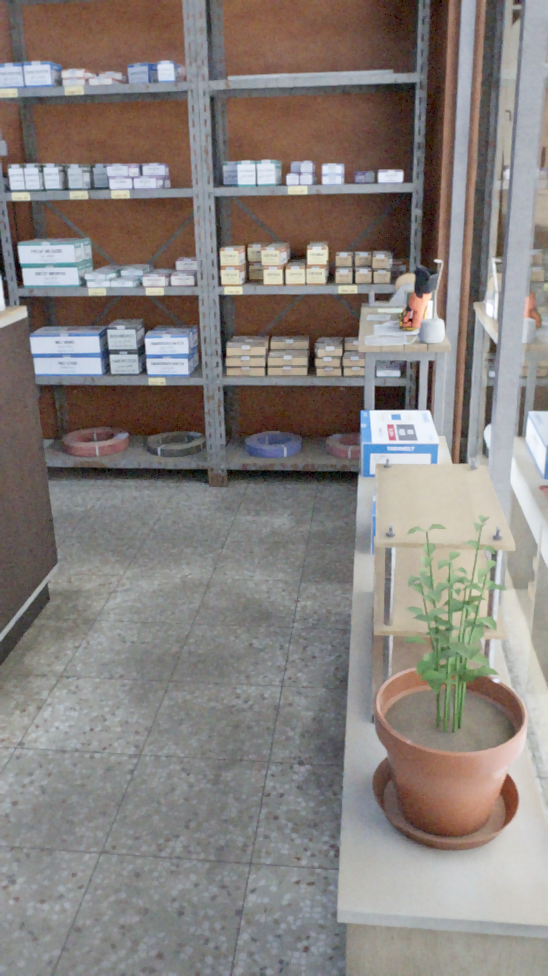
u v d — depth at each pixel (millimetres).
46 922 1506
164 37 3342
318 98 3357
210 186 3144
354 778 1036
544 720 2019
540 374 3646
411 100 3313
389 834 947
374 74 2951
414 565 1259
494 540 1036
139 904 1538
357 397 3775
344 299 3627
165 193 3175
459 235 2920
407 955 878
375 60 3286
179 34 3332
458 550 1305
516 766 1050
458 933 859
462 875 890
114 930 1486
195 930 1482
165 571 2827
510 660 2268
